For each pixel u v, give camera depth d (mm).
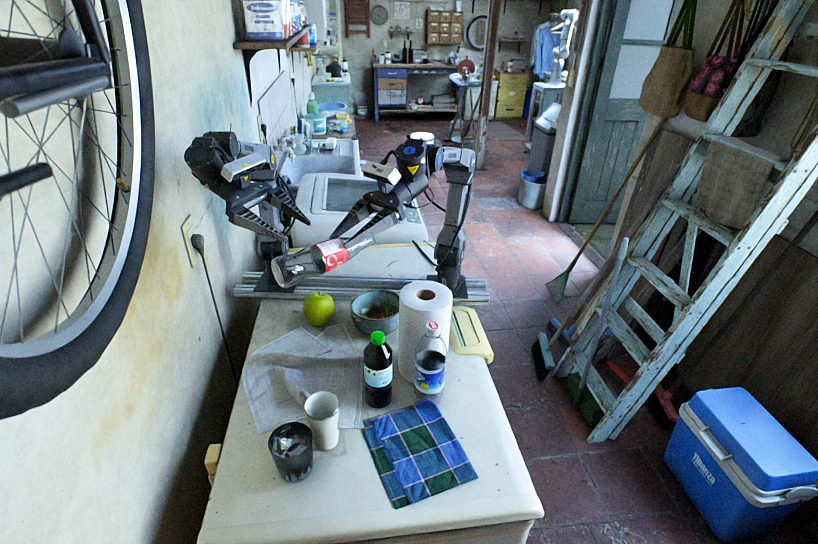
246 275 1455
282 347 1204
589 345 2274
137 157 681
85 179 692
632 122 3565
